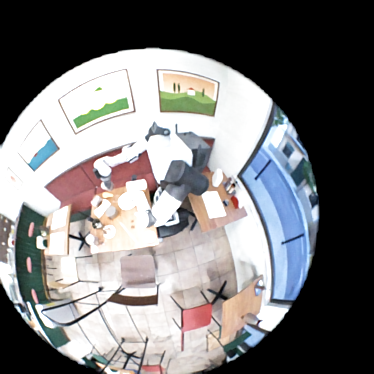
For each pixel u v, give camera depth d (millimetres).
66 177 1143
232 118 569
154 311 1097
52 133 494
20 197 848
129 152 641
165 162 373
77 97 285
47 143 555
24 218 1047
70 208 1065
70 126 563
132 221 917
